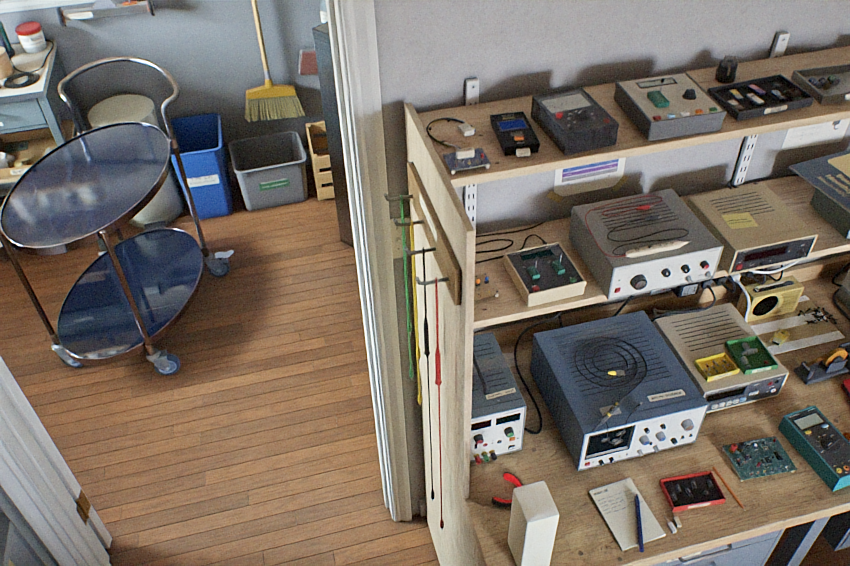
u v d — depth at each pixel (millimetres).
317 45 2929
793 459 1743
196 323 3225
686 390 1712
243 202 3863
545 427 1828
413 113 1436
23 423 1955
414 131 1416
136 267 3231
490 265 1666
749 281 2119
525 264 1611
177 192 3756
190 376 3006
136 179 2750
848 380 1887
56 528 2075
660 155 1755
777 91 1490
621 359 1786
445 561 2242
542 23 1456
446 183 1263
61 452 2752
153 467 2694
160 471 2681
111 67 3503
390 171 1592
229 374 3008
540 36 1473
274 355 3077
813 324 2053
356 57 1394
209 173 3586
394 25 1382
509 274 1636
